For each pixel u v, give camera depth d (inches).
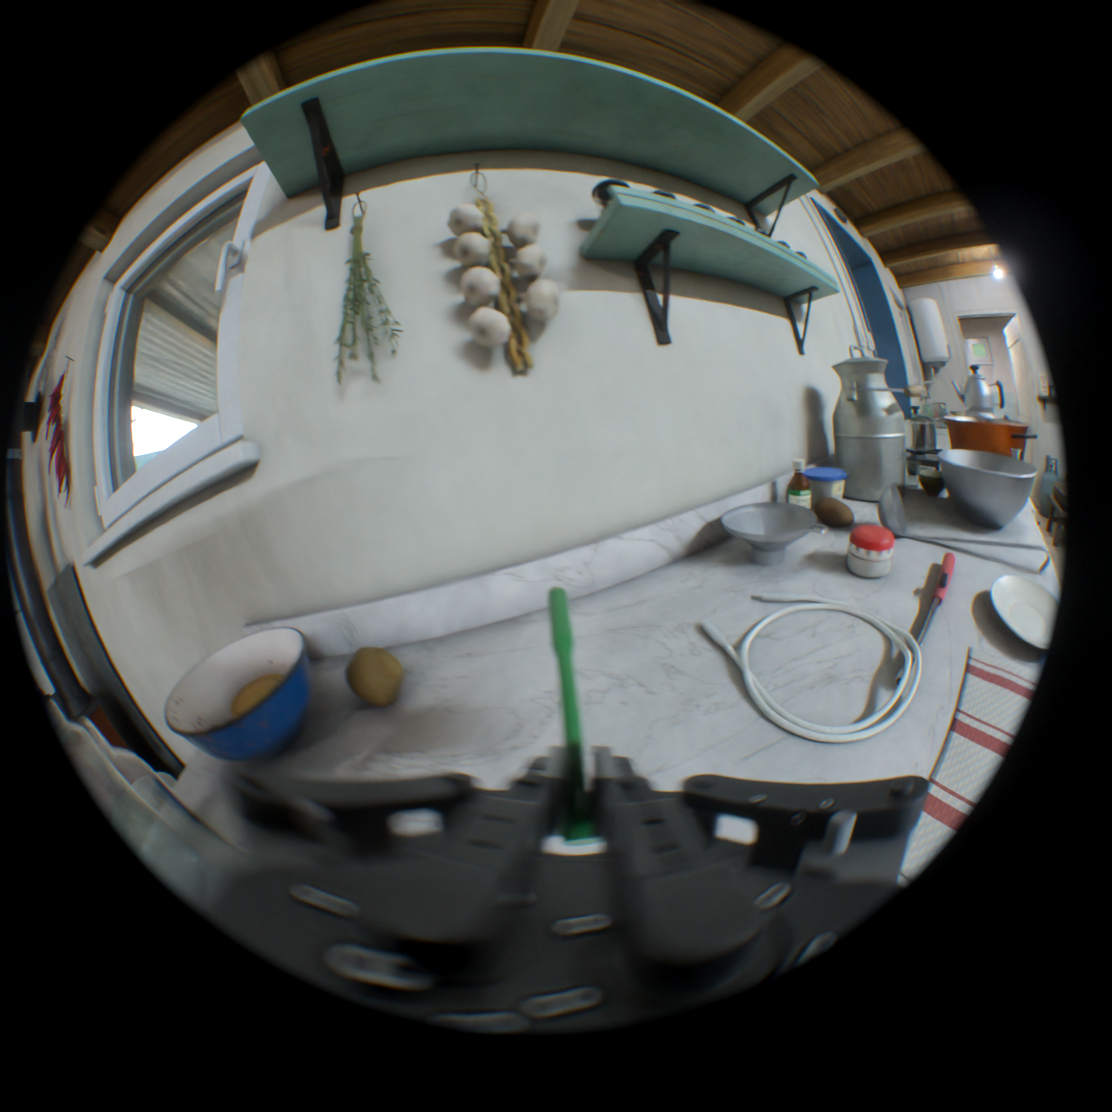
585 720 7.68
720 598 11.76
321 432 12.05
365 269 10.06
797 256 11.16
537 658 11.29
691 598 12.55
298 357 11.03
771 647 7.80
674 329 15.21
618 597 14.52
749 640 8.33
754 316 16.54
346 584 13.40
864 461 13.88
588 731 7.23
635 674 9.11
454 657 12.24
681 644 9.85
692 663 8.71
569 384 14.41
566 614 7.24
